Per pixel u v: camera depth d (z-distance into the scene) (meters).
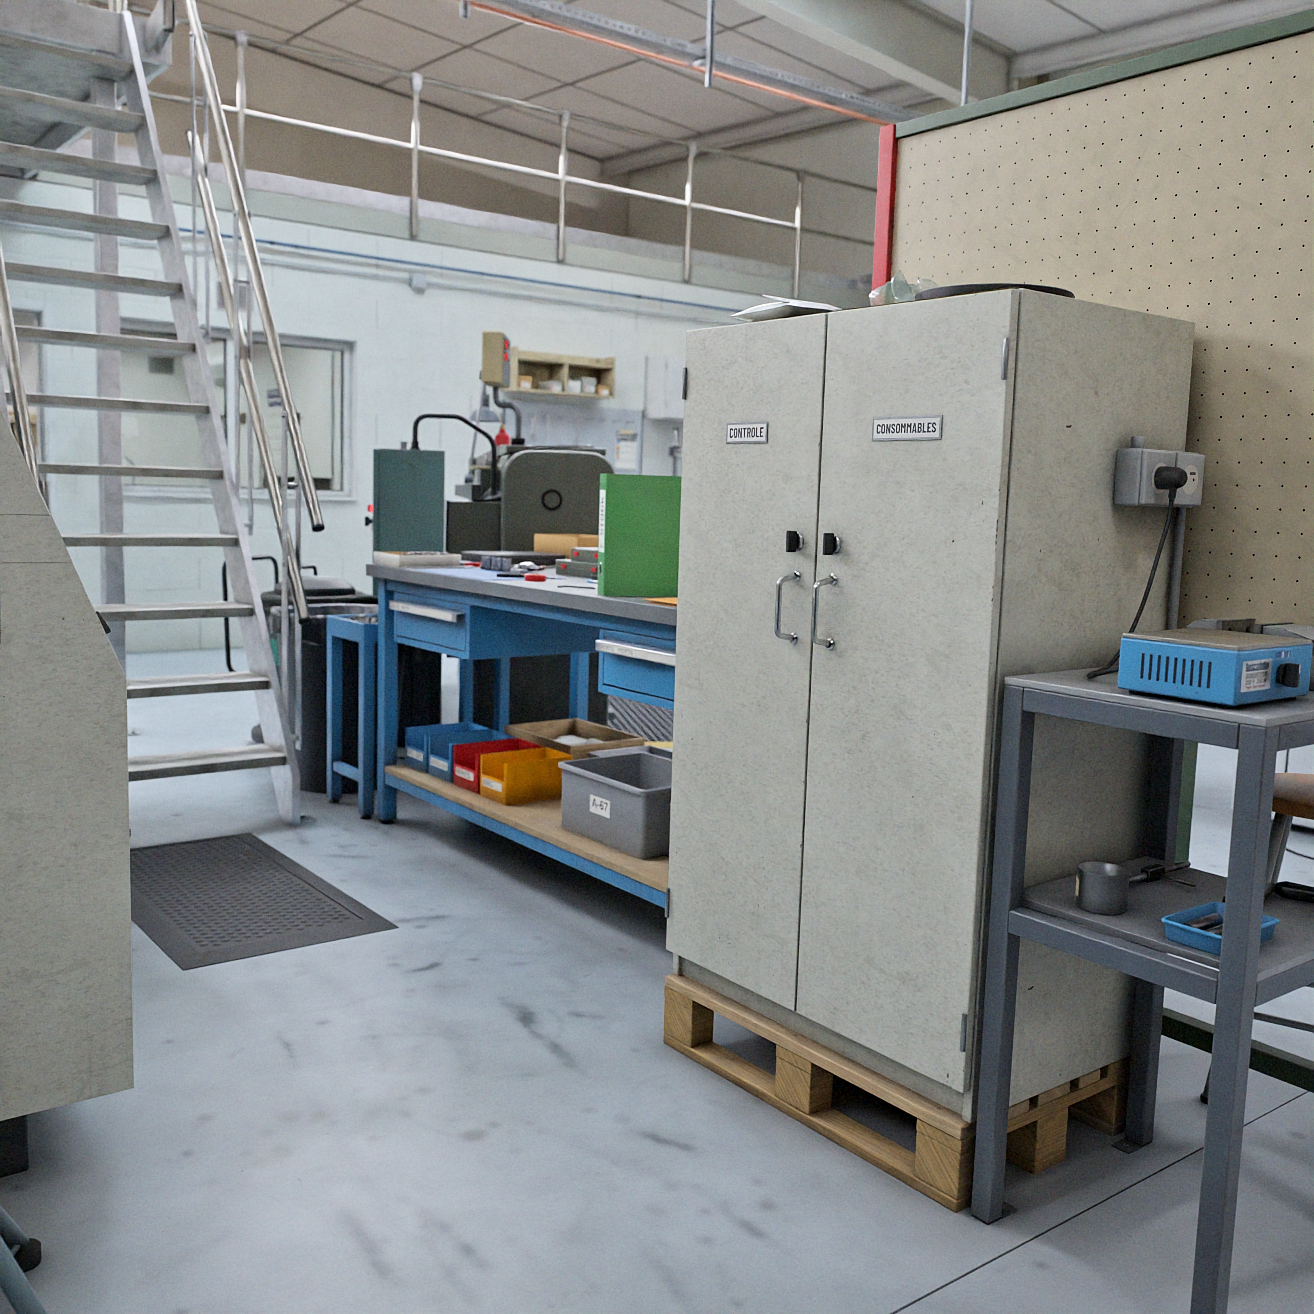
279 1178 2.062
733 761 2.395
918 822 2.041
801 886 2.270
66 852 1.992
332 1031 2.621
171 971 2.914
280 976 2.904
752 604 2.332
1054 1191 2.095
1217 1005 1.670
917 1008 2.062
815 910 2.239
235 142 12.382
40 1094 2.009
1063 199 2.376
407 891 3.540
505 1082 2.419
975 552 1.927
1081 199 2.346
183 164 8.028
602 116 13.294
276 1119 2.252
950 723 1.980
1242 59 2.097
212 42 12.150
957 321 1.933
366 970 2.956
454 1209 1.989
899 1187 2.092
